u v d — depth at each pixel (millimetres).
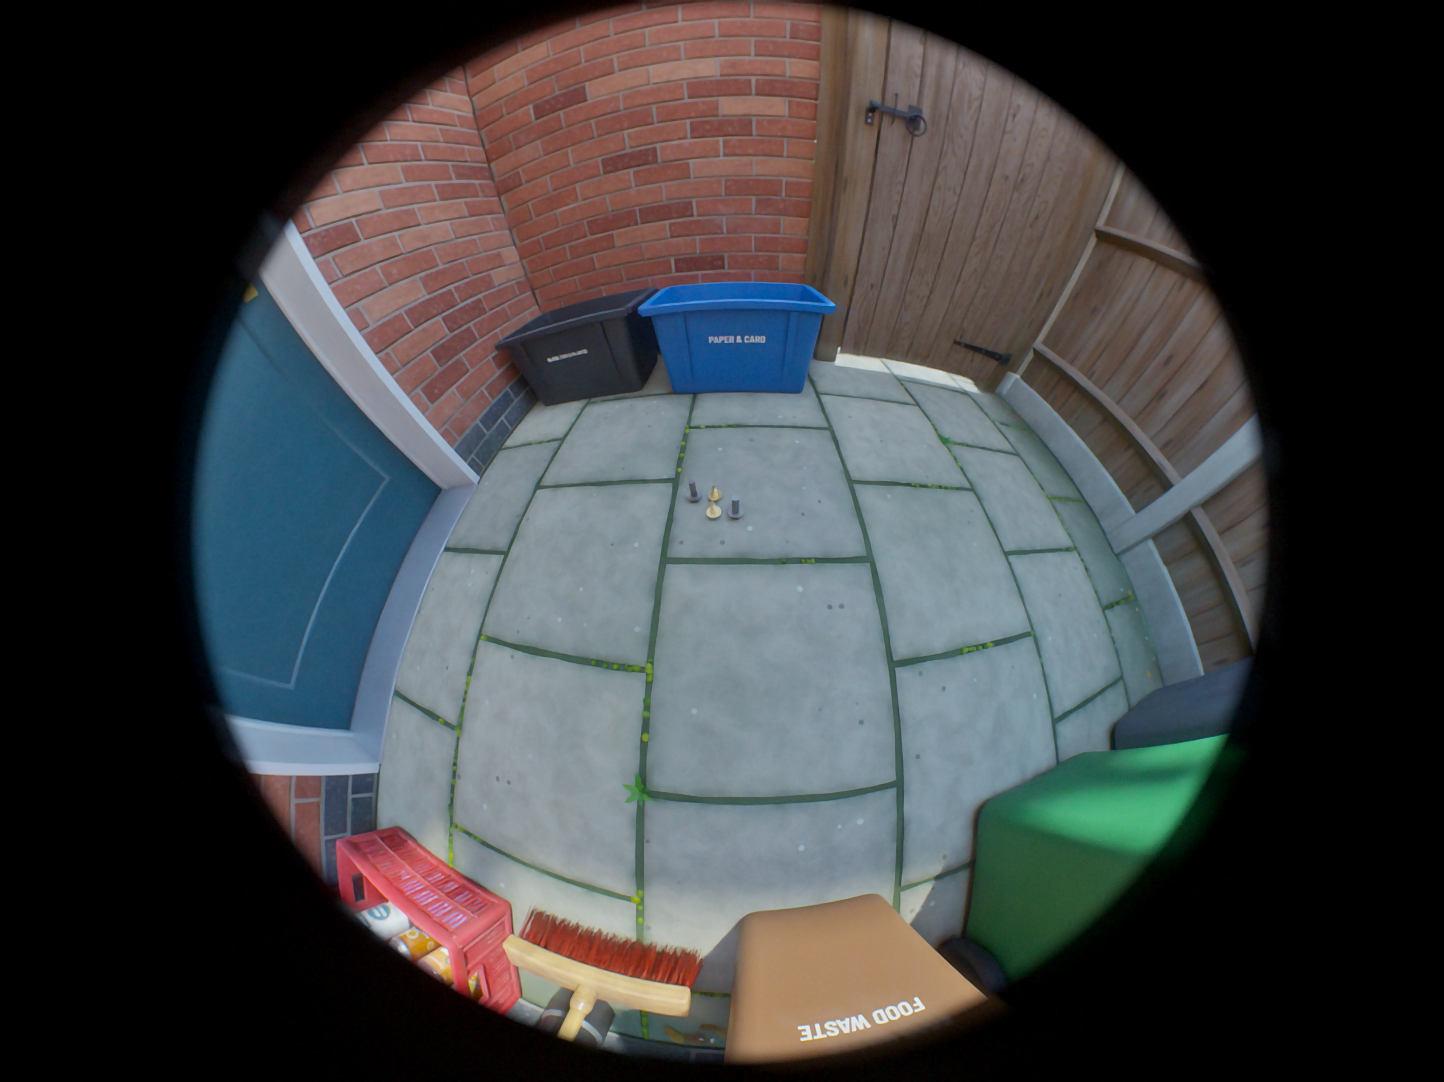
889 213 493
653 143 375
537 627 476
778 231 671
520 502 665
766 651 455
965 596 478
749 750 362
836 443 754
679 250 740
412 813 195
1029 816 141
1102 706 258
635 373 873
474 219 373
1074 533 542
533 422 901
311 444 230
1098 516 558
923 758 320
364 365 275
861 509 616
